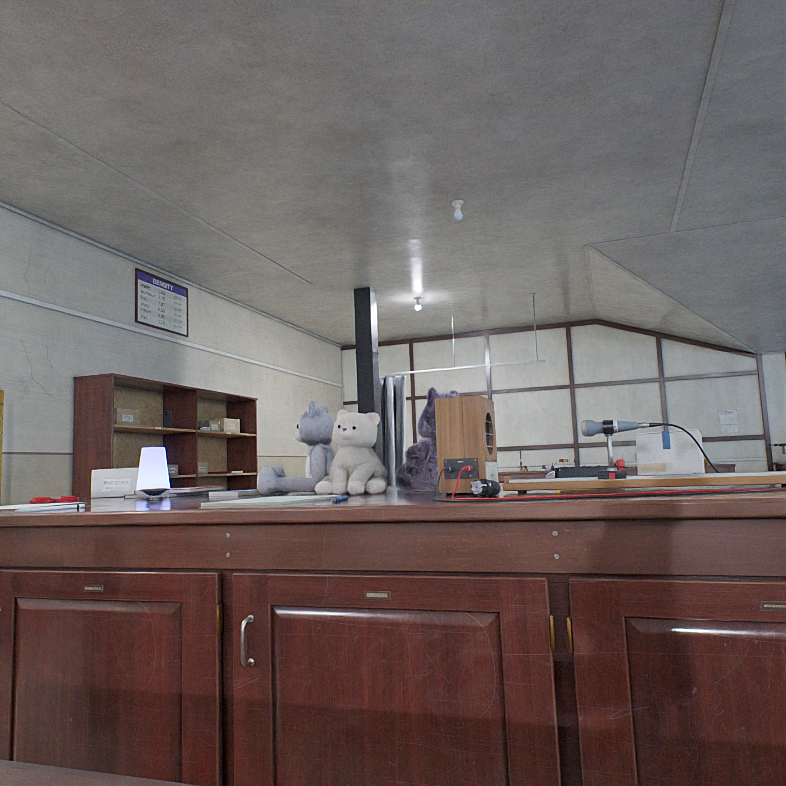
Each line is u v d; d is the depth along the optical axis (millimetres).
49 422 5032
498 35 3124
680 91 3664
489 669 1093
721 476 1355
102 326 5633
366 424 1796
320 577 1208
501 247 6153
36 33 2993
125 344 5885
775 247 6138
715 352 8840
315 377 9598
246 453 7187
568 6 2947
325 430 2018
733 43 3262
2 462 4624
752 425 8614
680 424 8895
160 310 6372
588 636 1049
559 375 9477
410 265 6588
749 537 1001
